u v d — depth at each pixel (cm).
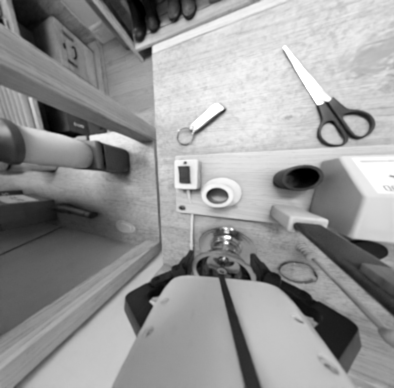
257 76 14.6
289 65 13.5
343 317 7.4
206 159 17.2
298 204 14.7
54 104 13.5
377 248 13.8
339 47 12.0
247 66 14.7
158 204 29.4
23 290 21.5
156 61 18.0
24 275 24.8
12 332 12.4
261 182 15.5
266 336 5.3
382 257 13.8
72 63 100.4
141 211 31.0
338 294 16.8
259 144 16.0
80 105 13.6
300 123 14.2
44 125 118.7
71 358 13.5
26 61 9.8
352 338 6.2
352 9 11.3
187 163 16.1
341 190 10.3
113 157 24.7
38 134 16.3
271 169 14.8
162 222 24.4
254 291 8.1
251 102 15.3
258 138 15.9
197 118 17.9
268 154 14.6
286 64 13.5
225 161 16.4
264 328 5.6
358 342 6.4
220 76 15.8
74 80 12.7
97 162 22.3
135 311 7.8
